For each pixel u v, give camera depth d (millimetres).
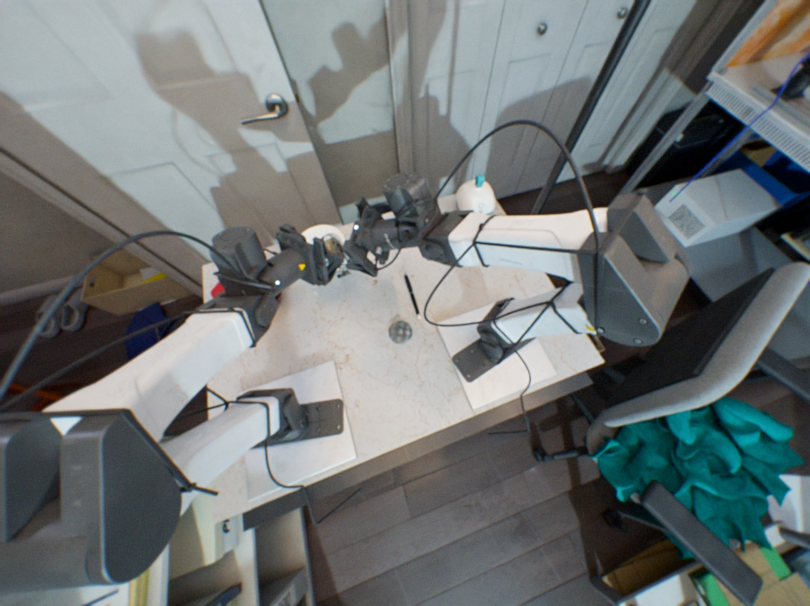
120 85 754
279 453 552
